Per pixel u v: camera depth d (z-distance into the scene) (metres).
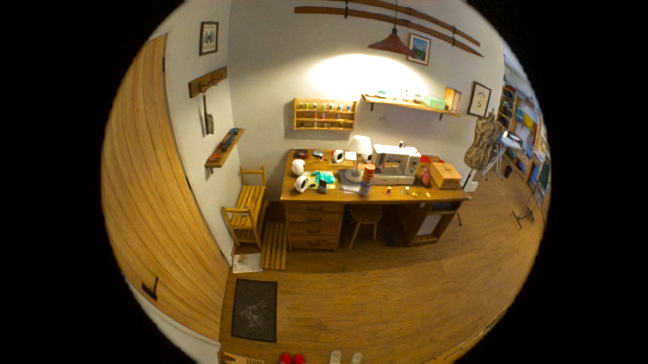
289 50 1.496
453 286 1.611
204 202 1.328
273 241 2.022
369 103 1.832
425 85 1.707
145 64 0.471
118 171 0.447
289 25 1.351
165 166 0.845
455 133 2.033
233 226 1.771
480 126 1.593
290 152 2.021
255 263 1.813
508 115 3.997
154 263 0.652
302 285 1.682
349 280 1.749
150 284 0.553
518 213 2.440
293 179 1.687
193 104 1.075
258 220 2.127
